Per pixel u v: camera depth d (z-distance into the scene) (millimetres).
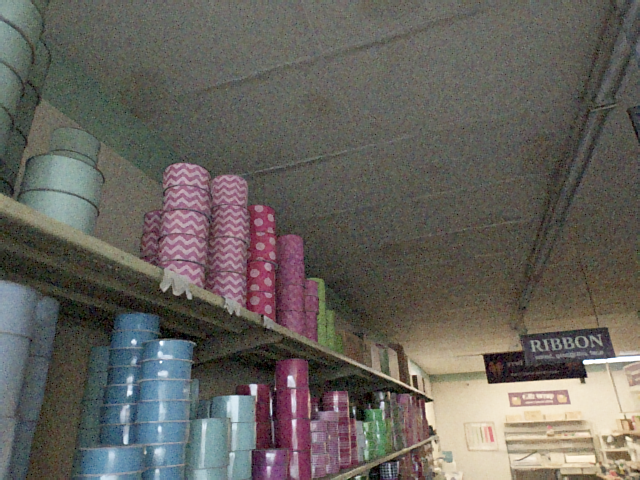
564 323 6257
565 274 4082
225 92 1704
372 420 2687
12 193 776
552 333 3178
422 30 1471
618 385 10919
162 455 843
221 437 1001
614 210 2834
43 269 841
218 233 1248
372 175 2309
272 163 2175
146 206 1782
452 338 7050
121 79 1621
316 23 1429
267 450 1276
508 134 2030
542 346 3174
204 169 1130
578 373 6035
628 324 6518
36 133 1341
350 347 2630
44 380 761
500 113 1887
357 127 1938
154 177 1862
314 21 1422
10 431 556
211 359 1420
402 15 1414
